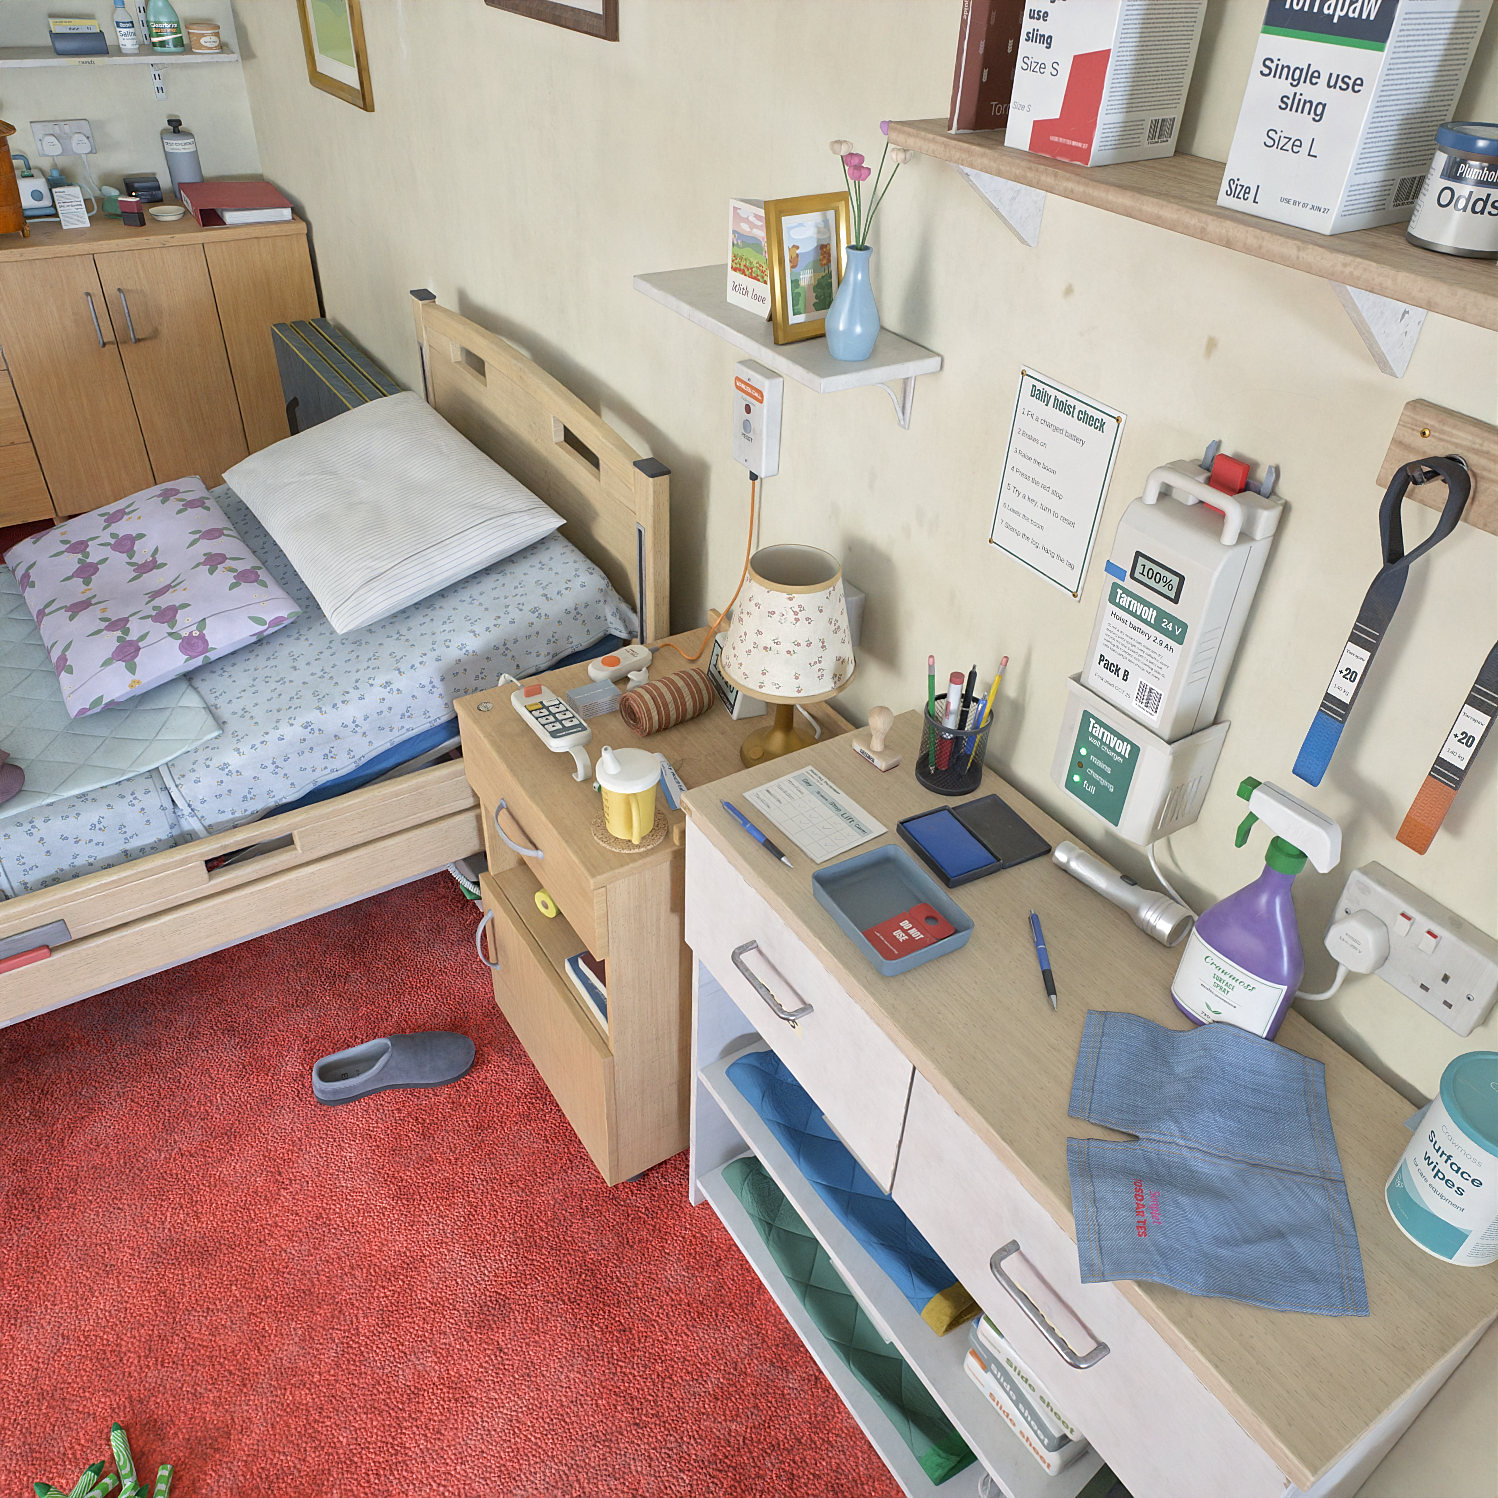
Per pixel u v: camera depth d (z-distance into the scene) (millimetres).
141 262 3211
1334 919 1116
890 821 1407
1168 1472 1001
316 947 2343
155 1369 1692
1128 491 1210
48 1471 1582
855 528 1625
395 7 2419
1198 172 976
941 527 1473
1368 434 982
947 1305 1427
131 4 3295
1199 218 862
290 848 1871
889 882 1318
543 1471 1610
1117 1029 1154
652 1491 1597
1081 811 1414
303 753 1843
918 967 1223
